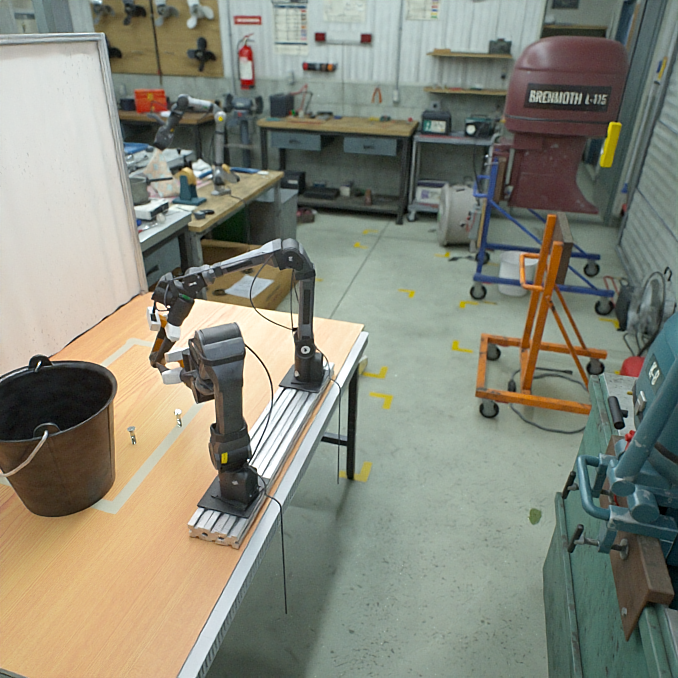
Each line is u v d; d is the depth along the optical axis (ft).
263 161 18.414
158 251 8.695
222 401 3.594
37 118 5.498
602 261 15.700
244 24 18.334
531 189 12.779
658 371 3.110
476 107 17.738
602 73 10.903
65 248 6.138
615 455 4.012
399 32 17.224
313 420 5.263
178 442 4.947
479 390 9.143
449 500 7.756
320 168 20.019
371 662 5.780
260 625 6.112
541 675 5.694
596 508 3.413
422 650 5.899
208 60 19.143
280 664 5.746
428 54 16.571
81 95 6.028
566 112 11.342
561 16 25.725
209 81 19.551
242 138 19.205
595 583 4.320
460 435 8.981
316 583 6.579
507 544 7.118
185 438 4.995
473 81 17.424
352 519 7.432
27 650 3.307
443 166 18.876
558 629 5.264
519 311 12.885
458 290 13.839
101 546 3.964
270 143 20.055
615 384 4.911
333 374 5.924
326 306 12.943
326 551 6.977
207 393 4.166
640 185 15.564
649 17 16.814
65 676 3.181
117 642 3.359
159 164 10.984
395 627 6.118
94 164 6.390
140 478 4.553
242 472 4.027
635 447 2.943
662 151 13.958
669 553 3.592
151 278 8.615
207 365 3.447
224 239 14.798
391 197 19.368
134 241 7.218
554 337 11.843
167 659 3.275
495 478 8.146
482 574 6.724
